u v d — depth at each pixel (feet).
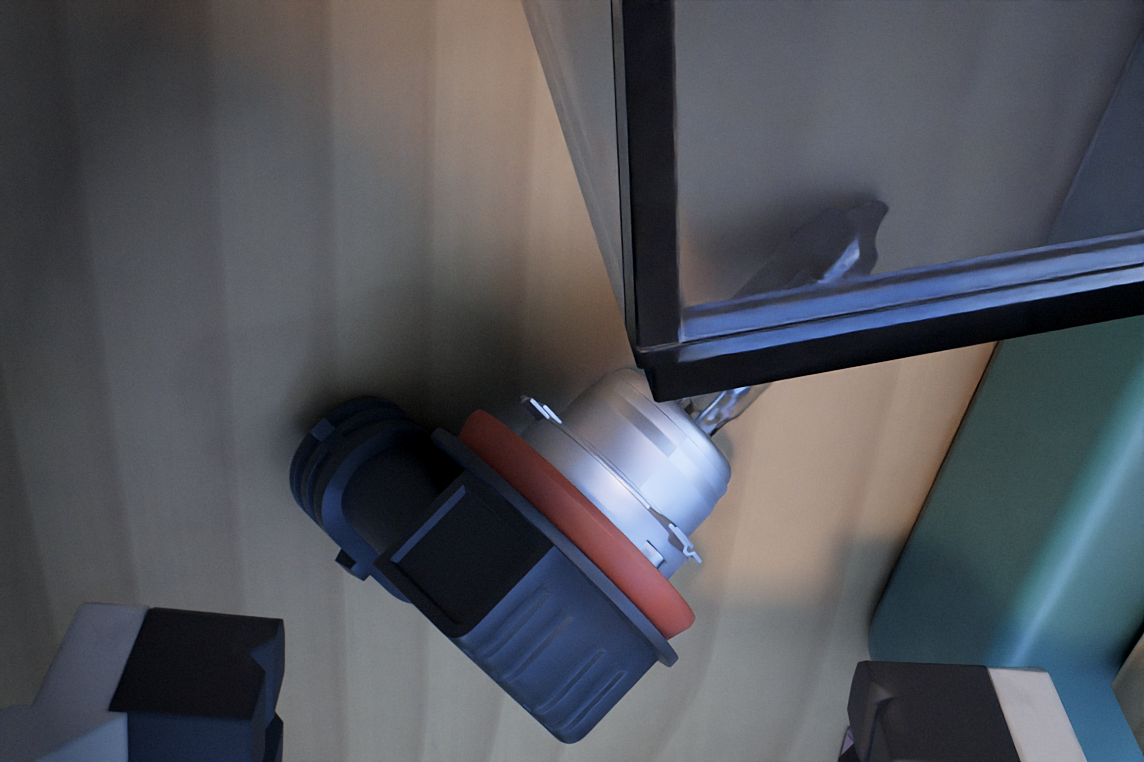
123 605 0.454
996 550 0.701
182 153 0.548
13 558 0.646
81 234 0.558
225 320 0.598
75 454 0.620
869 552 0.783
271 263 0.587
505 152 0.583
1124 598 0.691
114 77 0.523
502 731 0.801
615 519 0.587
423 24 0.541
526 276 0.622
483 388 0.653
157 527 0.656
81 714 0.408
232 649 0.443
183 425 0.625
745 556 0.761
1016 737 0.457
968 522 0.721
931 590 0.750
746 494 0.734
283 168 0.563
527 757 0.819
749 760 0.871
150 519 0.652
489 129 0.575
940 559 0.743
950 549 0.735
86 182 0.545
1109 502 0.648
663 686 0.810
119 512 0.645
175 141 0.545
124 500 0.642
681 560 0.611
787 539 0.761
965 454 0.722
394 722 0.775
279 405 0.631
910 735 0.452
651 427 0.596
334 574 0.700
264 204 0.570
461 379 0.647
